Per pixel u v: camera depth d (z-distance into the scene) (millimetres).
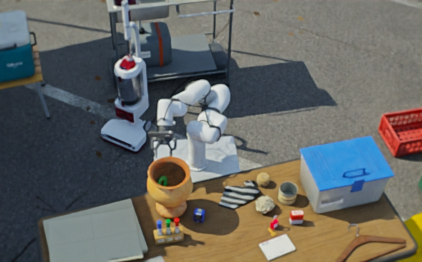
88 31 5443
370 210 3159
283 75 5068
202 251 2959
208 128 3205
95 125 4600
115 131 4433
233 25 5554
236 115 4714
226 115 4712
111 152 4409
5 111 4685
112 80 4840
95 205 3140
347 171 3000
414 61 5252
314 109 4784
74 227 2996
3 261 3729
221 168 3429
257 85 4970
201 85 3317
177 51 4976
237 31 5490
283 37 5443
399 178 4297
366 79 5061
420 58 5285
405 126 4657
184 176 3072
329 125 4661
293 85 4981
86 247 2915
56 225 3001
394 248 2981
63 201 4080
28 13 5630
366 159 3109
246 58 5216
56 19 5567
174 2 4266
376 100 4878
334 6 5821
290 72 5098
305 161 3097
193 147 3295
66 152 4397
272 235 3033
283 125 4649
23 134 4514
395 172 4337
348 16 5708
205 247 2976
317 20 5646
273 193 3226
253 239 3016
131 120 4359
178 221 2906
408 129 4634
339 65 5182
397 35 5517
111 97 4826
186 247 2973
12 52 4144
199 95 3284
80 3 5760
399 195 4187
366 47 5373
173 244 2983
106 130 4442
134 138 4387
